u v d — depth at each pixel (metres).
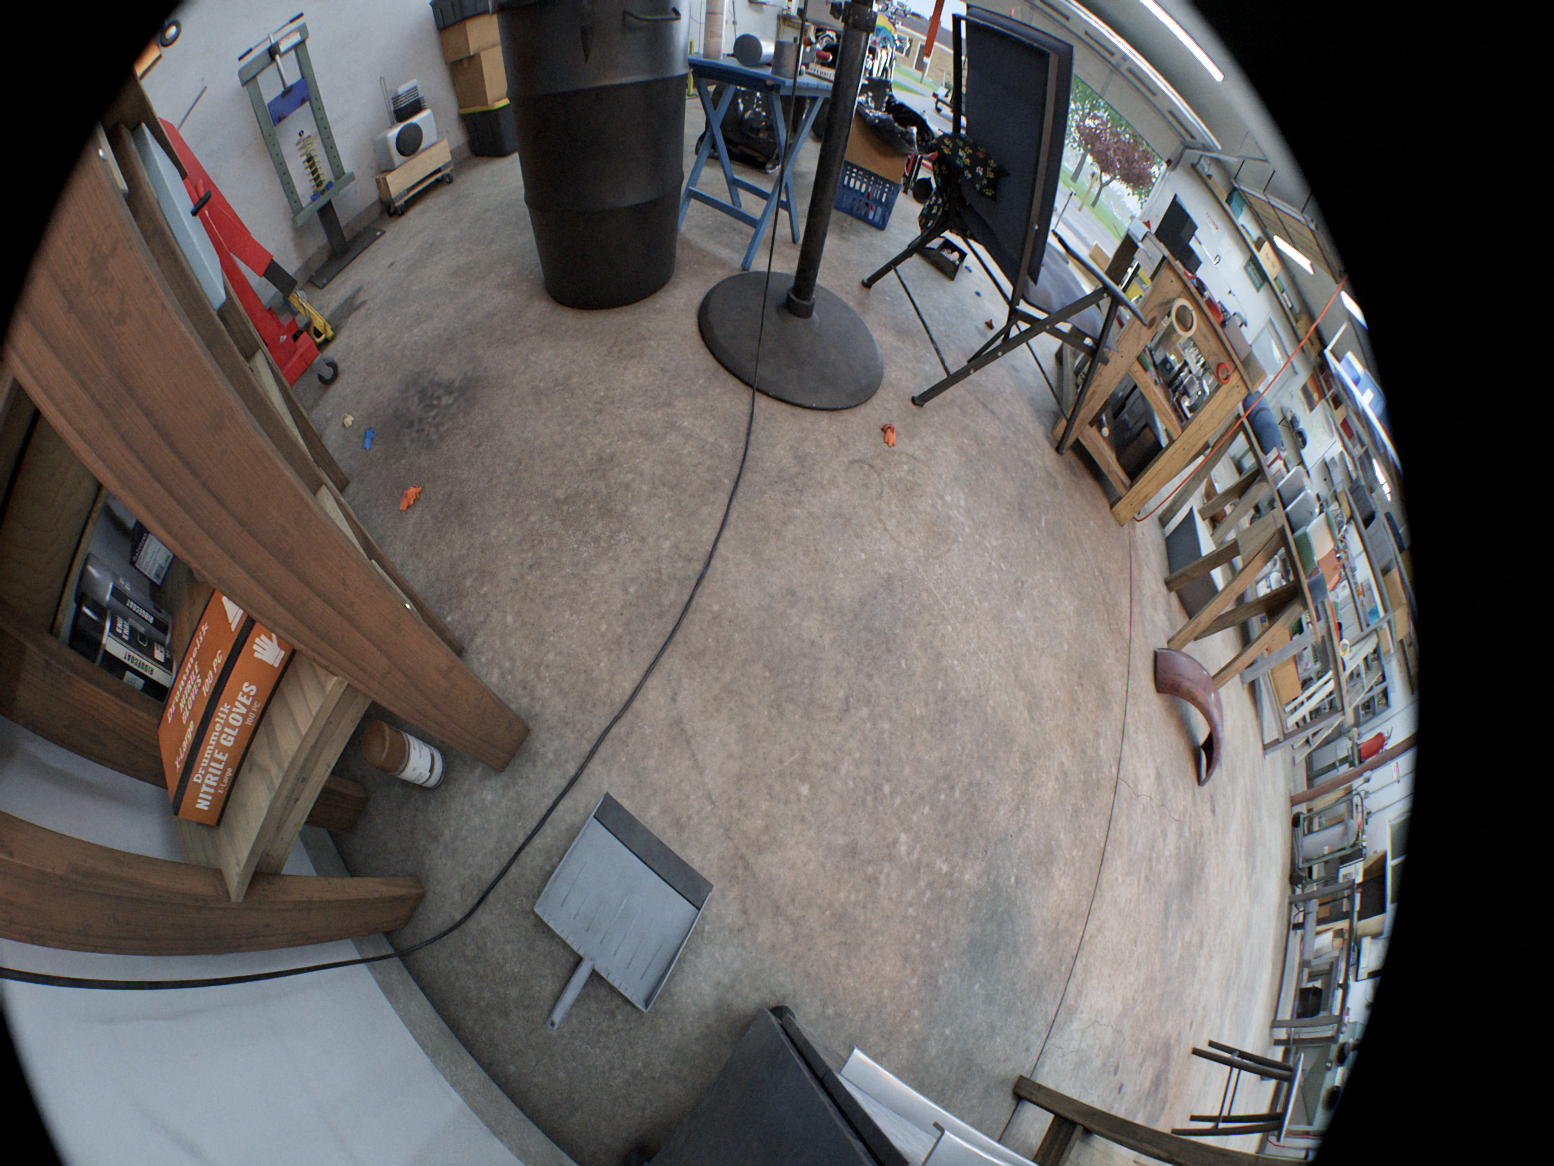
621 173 0.757
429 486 0.924
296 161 0.827
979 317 1.321
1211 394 0.458
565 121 0.611
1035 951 0.679
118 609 0.192
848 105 0.521
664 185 0.848
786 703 0.814
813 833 0.751
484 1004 0.638
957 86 0.509
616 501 0.919
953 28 0.359
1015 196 0.560
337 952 0.492
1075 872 0.726
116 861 0.098
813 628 0.858
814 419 1.020
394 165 1.219
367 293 1.239
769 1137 0.316
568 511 0.908
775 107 0.754
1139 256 0.534
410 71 0.986
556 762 0.766
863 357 1.067
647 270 1.051
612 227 0.884
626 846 0.728
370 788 0.726
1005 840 0.751
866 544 0.921
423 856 0.701
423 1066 0.483
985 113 0.487
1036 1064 0.599
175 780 0.198
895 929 0.704
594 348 1.065
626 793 0.758
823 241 0.842
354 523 0.441
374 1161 0.270
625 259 0.983
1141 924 0.672
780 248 1.291
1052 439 1.137
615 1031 0.643
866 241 1.396
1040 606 0.917
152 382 0.064
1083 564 0.981
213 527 0.144
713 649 0.836
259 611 0.205
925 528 0.948
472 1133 0.450
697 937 0.696
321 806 0.586
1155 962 0.631
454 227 1.368
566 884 0.706
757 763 0.782
